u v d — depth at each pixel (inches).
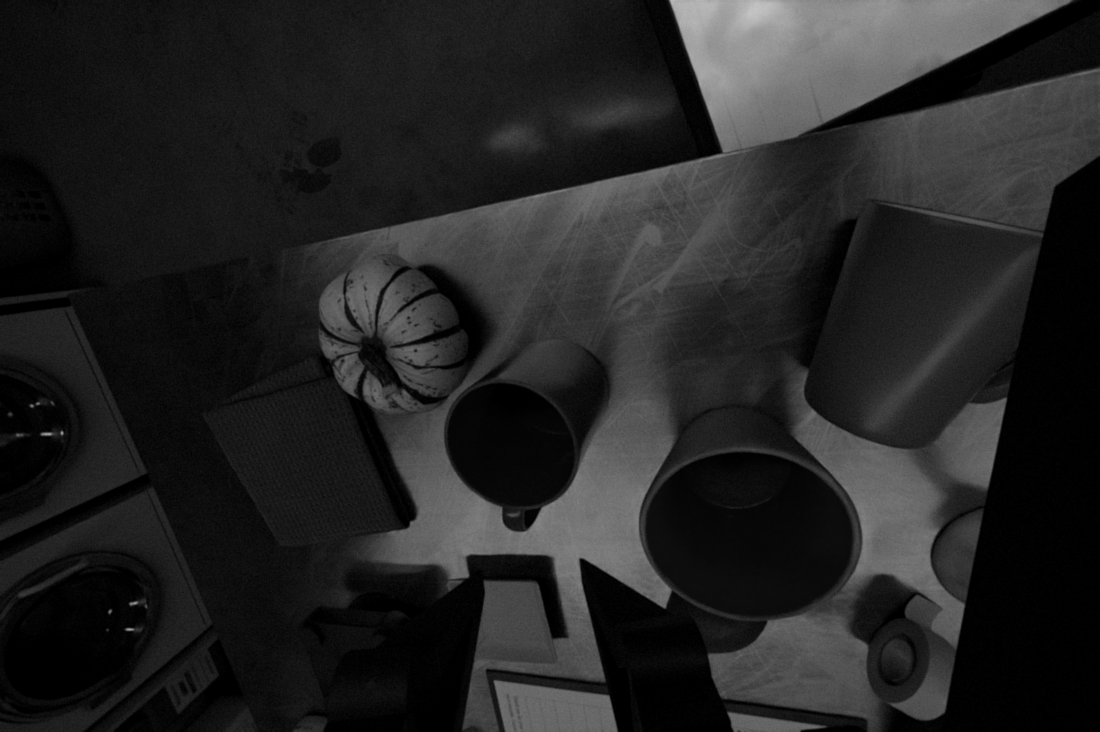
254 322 16.95
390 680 4.79
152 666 69.19
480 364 15.11
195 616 74.95
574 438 10.66
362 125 50.46
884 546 13.52
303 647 21.68
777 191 11.64
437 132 48.65
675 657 4.77
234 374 17.91
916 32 13.49
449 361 13.12
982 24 13.12
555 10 42.81
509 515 12.34
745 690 16.17
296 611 21.07
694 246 12.49
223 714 81.43
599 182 12.63
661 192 12.31
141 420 19.98
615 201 12.66
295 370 16.66
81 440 63.70
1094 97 9.81
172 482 20.65
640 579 15.94
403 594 19.03
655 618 5.17
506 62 45.08
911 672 12.69
